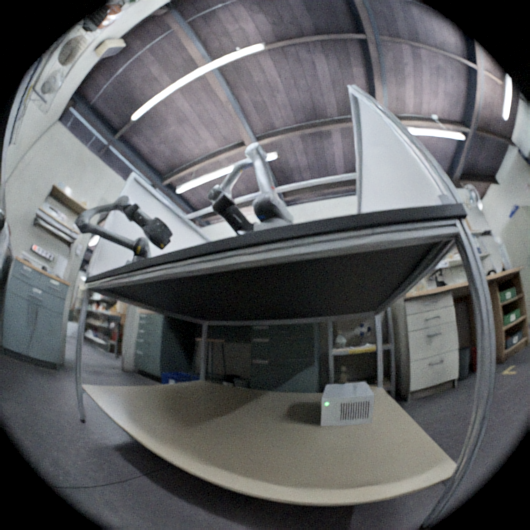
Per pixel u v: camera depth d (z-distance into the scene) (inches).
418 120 54.81
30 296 28.01
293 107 69.08
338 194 124.57
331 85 55.33
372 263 17.70
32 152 24.27
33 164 27.40
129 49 25.26
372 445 13.34
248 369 84.62
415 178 16.43
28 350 22.00
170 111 65.97
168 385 42.23
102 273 24.55
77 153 50.69
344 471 9.75
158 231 26.33
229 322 61.22
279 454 14.88
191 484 12.57
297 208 110.72
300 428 22.30
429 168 11.53
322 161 99.52
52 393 17.90
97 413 22.93
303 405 33.93
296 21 26.34
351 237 12.62
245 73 52.41
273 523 6.29
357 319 76.62
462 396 23.62
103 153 77.84
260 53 42.96
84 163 56.47
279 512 8.39
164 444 13.66
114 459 11.36
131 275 20.80
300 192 118.75
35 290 30.47
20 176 22.07
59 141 37.61
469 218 66.60
